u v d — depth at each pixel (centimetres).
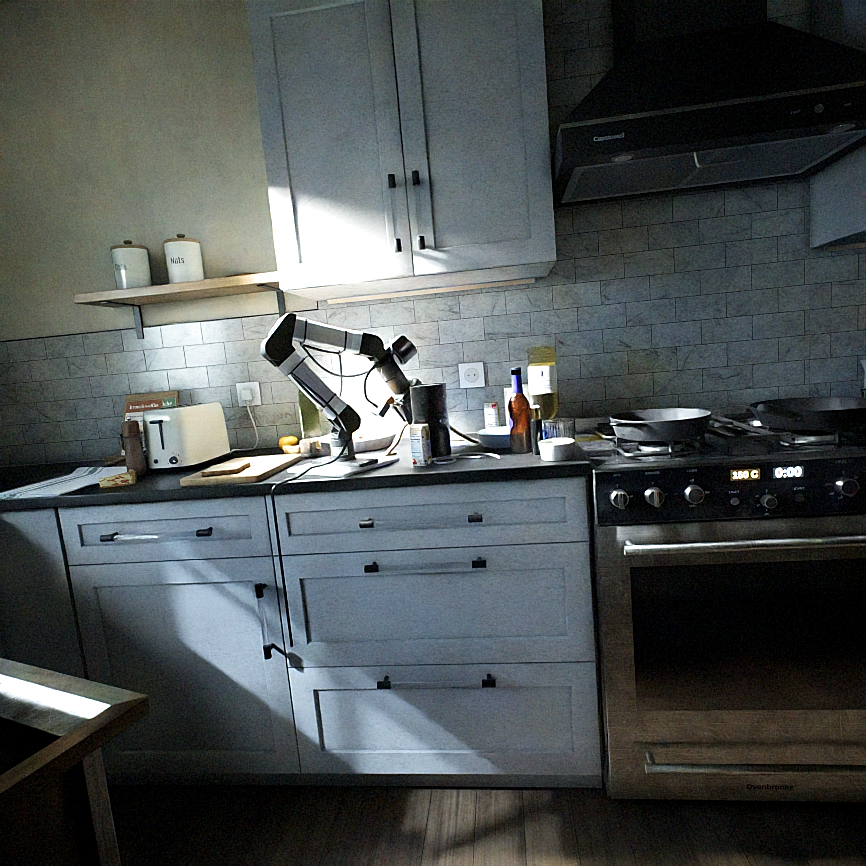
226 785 169.4
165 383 209.1
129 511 151.2
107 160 200.4
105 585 155.3
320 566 147.1
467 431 198.5
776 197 176.7
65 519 153.8
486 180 154.1
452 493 140.2
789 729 135.6
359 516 144.6
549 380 165.6
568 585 140.1
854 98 127.9
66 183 203.3
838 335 180.3
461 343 194.4
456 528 141.3
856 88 127.6
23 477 189.8
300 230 161.9
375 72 152.8
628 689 138.8
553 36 177.5
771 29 143.3
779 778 138.6
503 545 140.9
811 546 123.1
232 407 207.4
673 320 185.3
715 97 132.2
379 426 202.0
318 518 146.0
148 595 155.0
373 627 148.6
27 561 157.1
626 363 189.0
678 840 137.6
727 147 138.7
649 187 170.7
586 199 177.3
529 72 148.4
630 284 185.3
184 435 171.0
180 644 156.0
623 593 135.5
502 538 140.3
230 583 151.6
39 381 214.9
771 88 130.8
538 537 139.2
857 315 178.8
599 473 132.7
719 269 181.5
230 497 147.3
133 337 207.9
